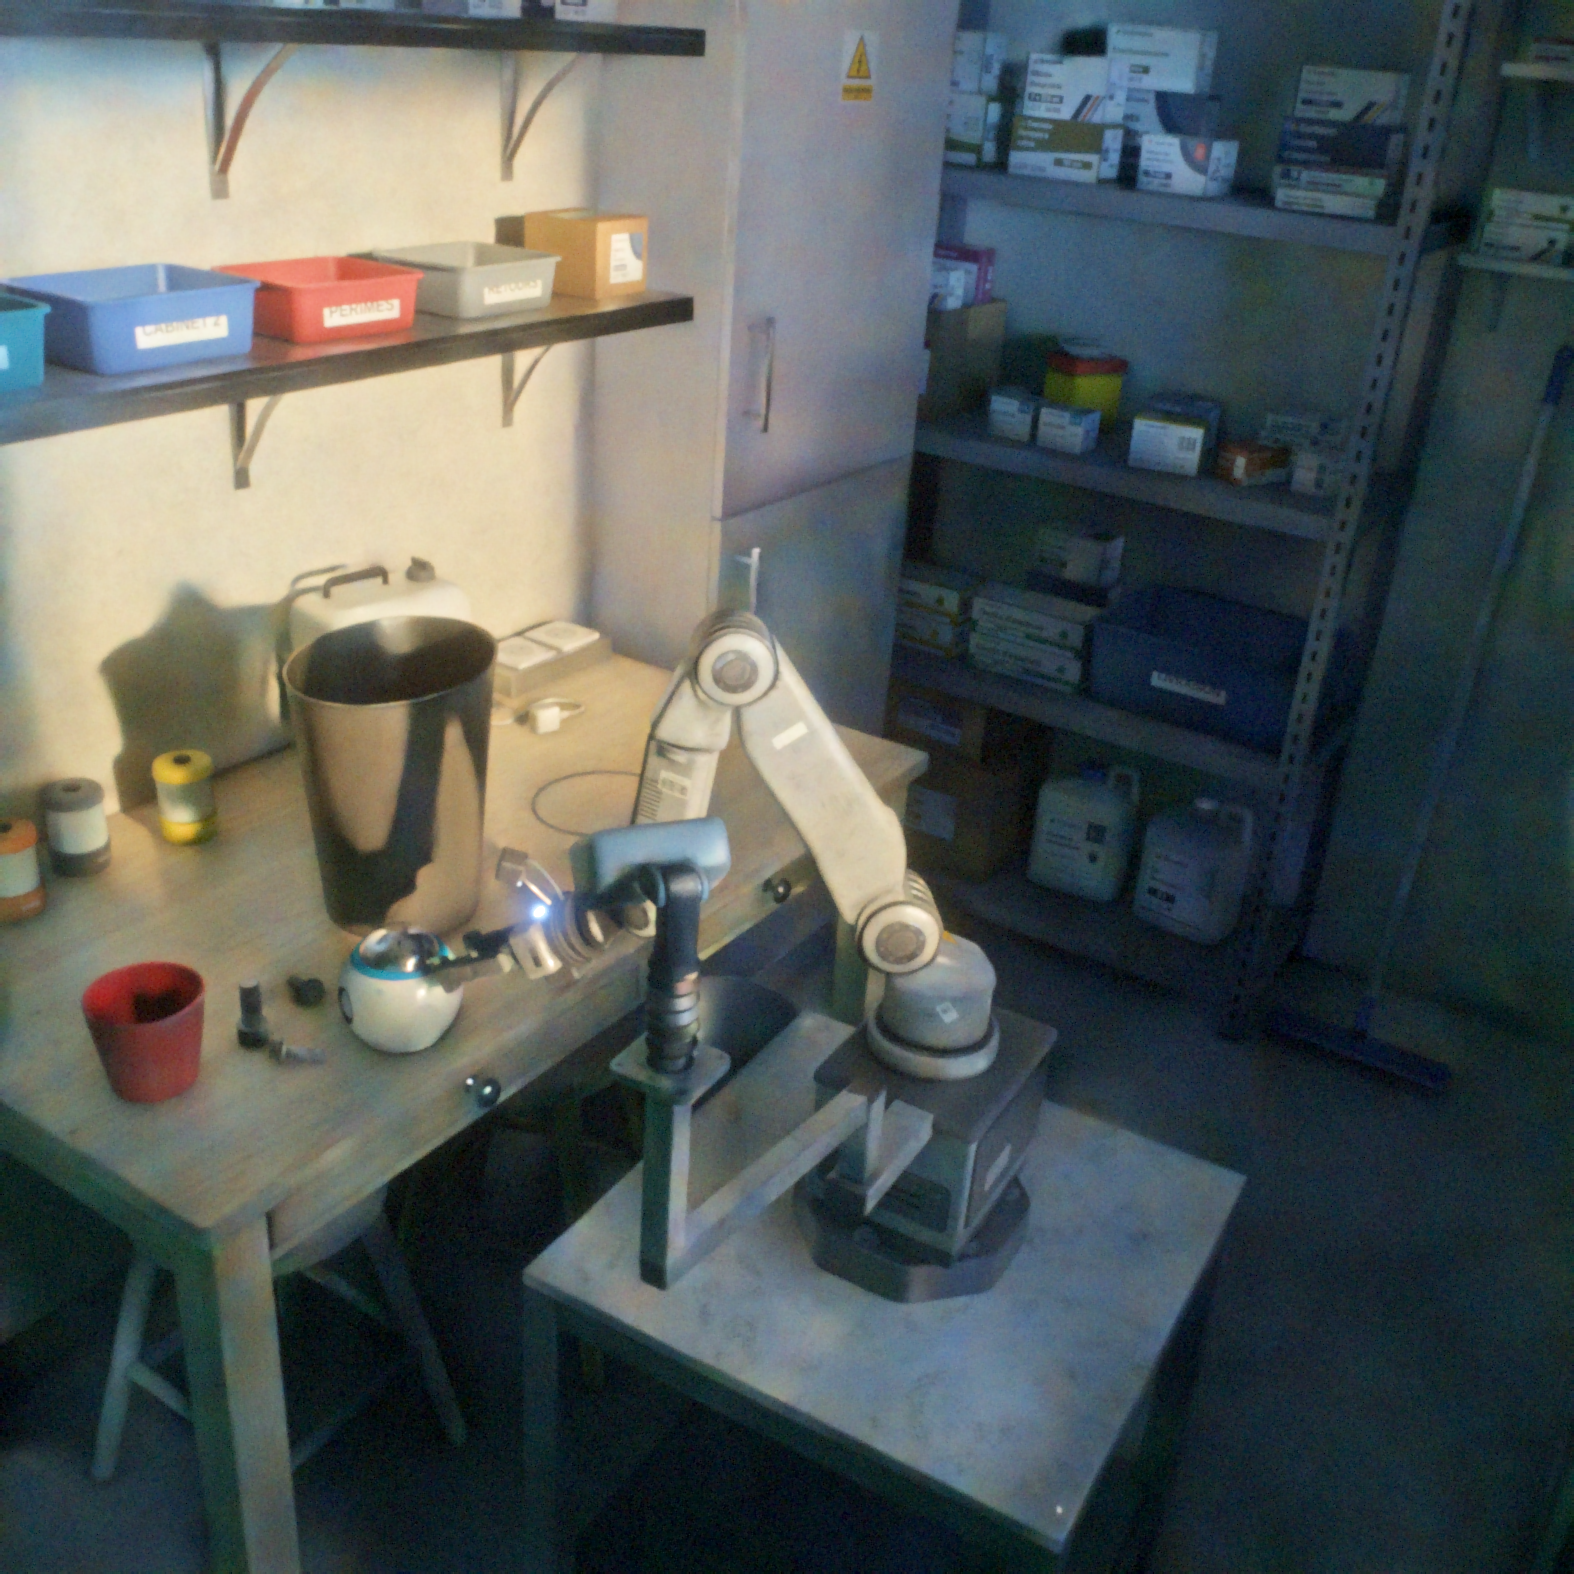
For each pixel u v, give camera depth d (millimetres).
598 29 1919
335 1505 1960
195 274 1715
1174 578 3212
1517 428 2774
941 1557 1662
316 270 1904
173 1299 2246
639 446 2475
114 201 1720
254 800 2008
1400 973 3222
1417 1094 2904
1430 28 2645
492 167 2170
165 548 1907
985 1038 1492
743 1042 2579
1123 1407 1413
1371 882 3193
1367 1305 2402
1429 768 3054
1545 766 2934
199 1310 1410
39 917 1728
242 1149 1412
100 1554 1874
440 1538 1929
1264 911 2899
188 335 1619
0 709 1785
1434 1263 2497
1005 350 3250
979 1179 1458
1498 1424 2206
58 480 1762
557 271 2155
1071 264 3116
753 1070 1827
